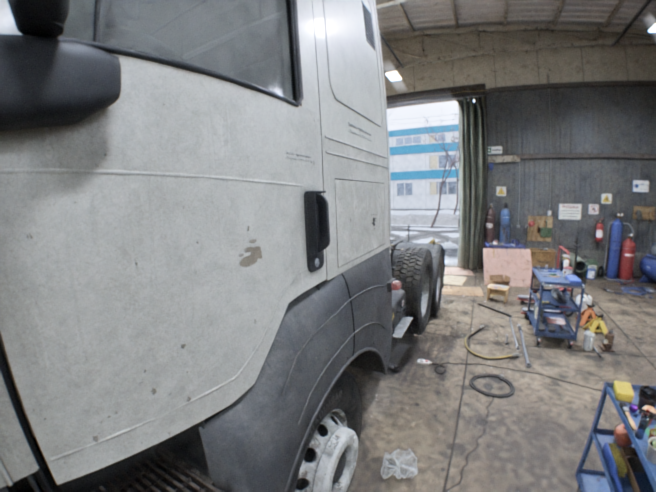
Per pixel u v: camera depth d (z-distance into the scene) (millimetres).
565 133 5955
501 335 3765
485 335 3811
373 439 2206
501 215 6713
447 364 3209
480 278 6465
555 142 6093
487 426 2212
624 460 1142
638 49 4818
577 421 2075
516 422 2203
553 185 6264
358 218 1471
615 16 4502
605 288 5033
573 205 6116
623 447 1206
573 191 6074
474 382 2830
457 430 2215
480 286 5902
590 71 5428
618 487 1007
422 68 7179
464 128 6667
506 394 2561
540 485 1586
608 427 1927
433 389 2788
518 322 4104
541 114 6124
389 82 7636
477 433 2152
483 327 3989
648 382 2325
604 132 5541
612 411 2086
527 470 1725
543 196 6407
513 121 6439
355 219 1438
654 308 3953
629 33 4636
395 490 1729
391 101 7694
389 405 2606
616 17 4521
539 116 6155
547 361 3026
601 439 1344
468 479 1743
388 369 3202
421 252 3245
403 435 2224
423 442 2130
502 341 3603
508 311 4535
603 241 5911
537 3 4869
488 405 2465
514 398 2507
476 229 6938
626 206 5564
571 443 1869
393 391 2809
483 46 6129
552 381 2663
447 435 2174
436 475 1812
